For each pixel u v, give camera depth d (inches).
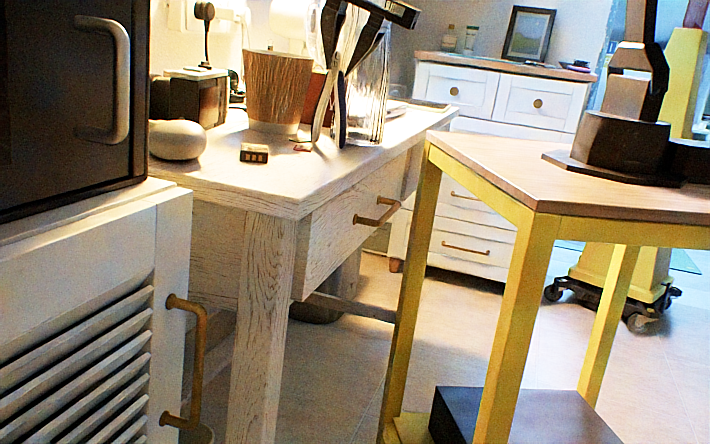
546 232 29.84
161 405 25.08
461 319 87.81
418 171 51.09
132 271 21.14
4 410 17.05
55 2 17.84
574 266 97.39
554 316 93.26
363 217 33.87
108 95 20.72
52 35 17.97
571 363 79.76
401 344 50.61
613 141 37.11
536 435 45.97
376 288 94.34
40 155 18.45
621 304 52.82
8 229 17.36
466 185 38.18
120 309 20.91
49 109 18.41
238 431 28.58
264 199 24.56
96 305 20.20
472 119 90.26
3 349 16.51
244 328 27.08
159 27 50.49
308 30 60.21
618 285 52.17
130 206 20.98
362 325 81.91
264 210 24.68
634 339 89.31
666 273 97.53
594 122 37.85
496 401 32.53
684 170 38.77
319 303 74.45
